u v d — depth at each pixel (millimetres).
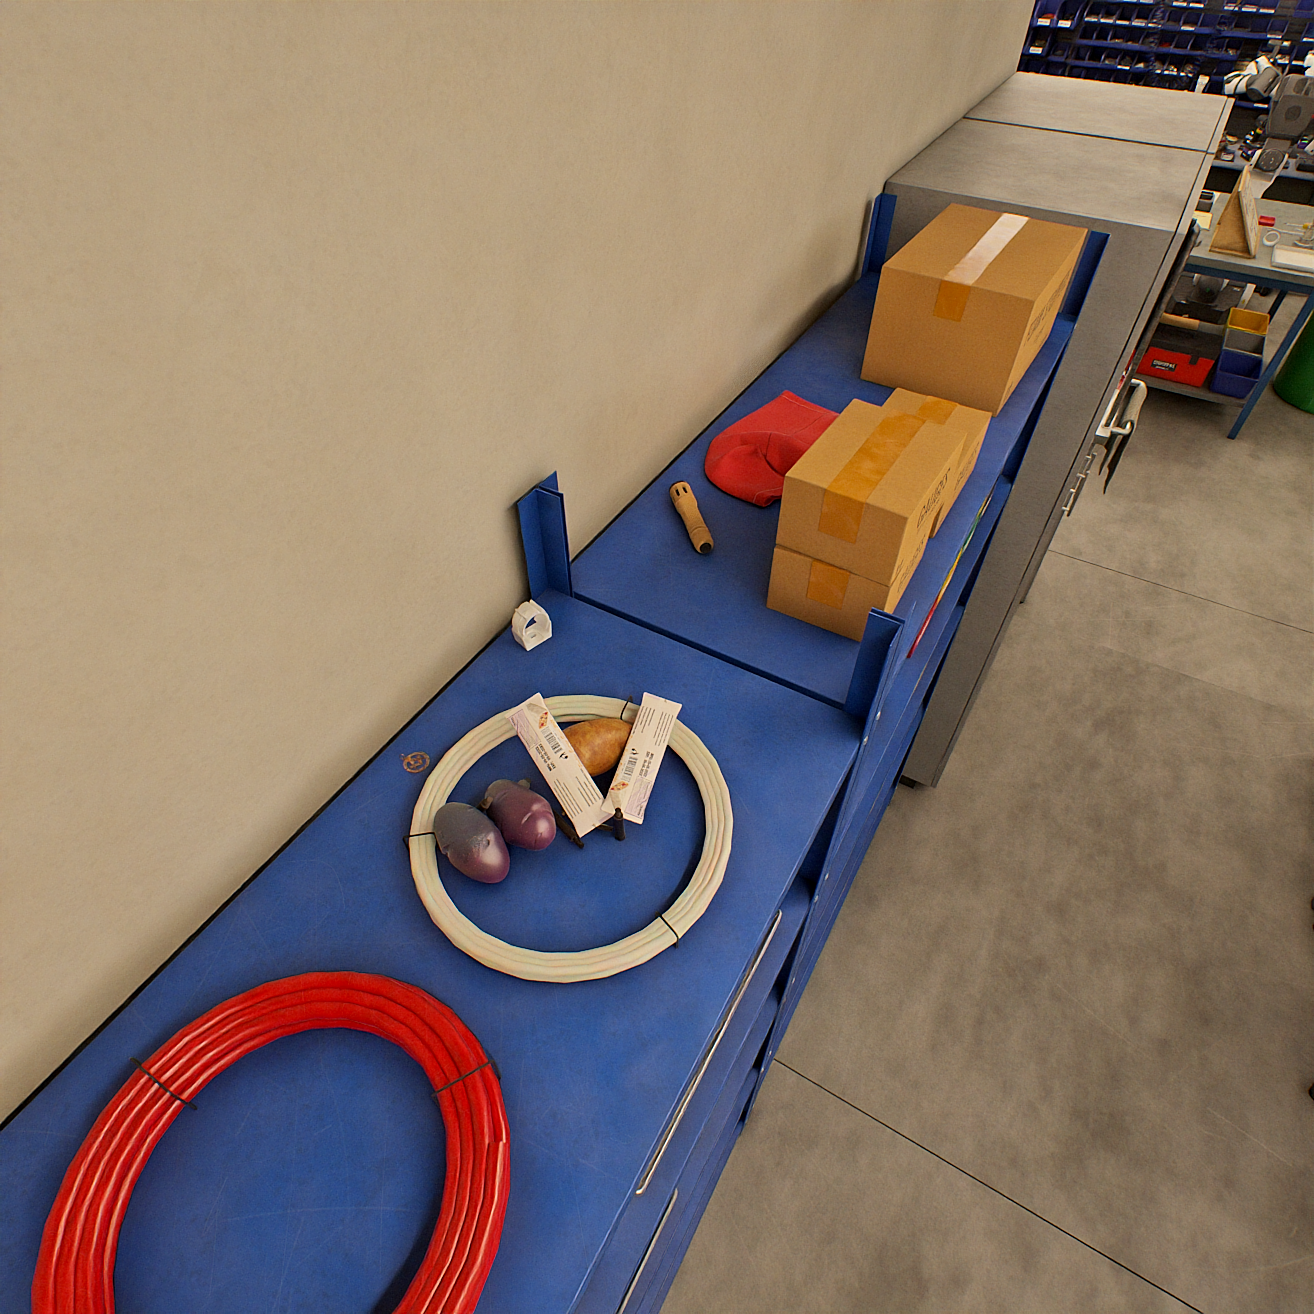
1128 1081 2325
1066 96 2266
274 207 581
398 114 642
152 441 566
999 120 2096
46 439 507
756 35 1073
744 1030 1075
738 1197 2126
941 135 2001
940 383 1407
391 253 686
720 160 1112
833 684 971
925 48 1677
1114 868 2790
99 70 460
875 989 2502
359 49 593
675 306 1155
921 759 2877
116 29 460
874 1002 2475
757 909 774
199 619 654
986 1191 2139
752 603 1068
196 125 516
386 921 763
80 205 477
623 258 994
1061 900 2708
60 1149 633
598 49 816
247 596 687
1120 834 2882
